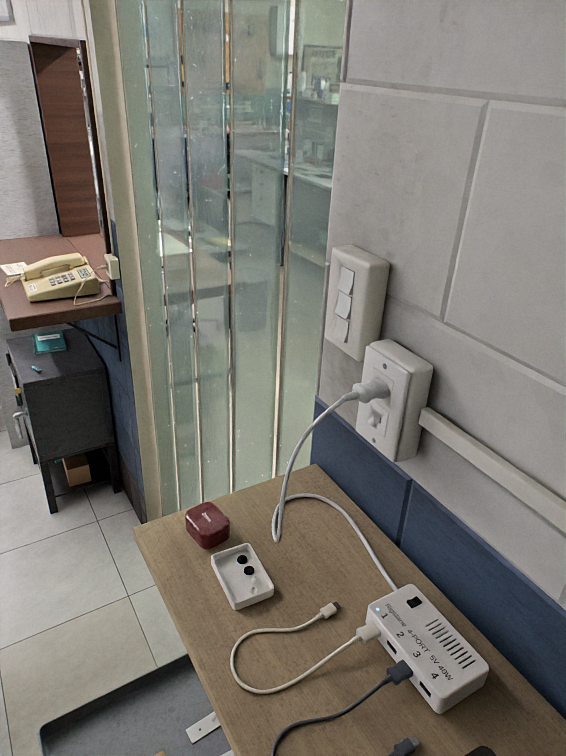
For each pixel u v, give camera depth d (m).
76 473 2.292
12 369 2.187
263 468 2.548
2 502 2.302
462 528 0.610
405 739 0.508
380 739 0.513
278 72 6.907
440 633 0.575
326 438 0.818
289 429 2.818
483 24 0.458
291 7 6.504
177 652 1.767
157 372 1.843
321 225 5.552
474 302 0.525
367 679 0.559
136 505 2.215
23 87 2.011
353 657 0.578
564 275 0.443
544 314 0.466
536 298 0.469
